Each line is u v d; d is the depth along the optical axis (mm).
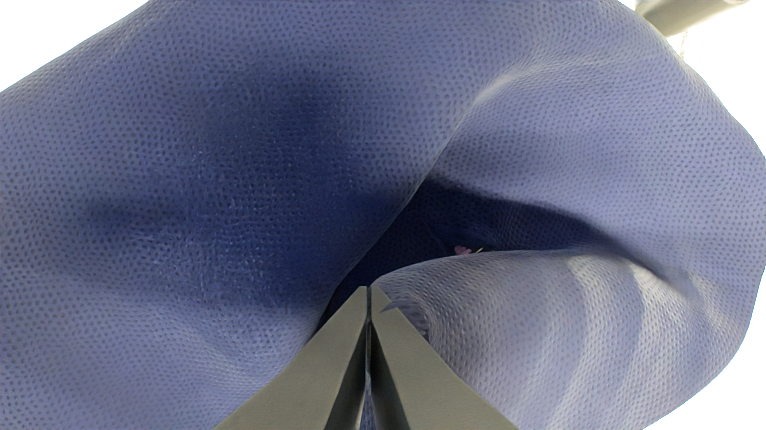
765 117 220
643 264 200
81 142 168
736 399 221
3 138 168
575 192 211
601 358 159
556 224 211
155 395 189
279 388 85
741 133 207
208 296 171
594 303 159
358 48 171
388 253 197
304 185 166
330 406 80
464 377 128
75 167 167
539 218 209
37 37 196
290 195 166
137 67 170
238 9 173
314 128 169
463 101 165
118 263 173
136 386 185
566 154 207
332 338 100
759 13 219
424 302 121
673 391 178
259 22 173
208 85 171
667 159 211
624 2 217
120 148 168
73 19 197
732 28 218
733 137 206
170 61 171
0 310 168
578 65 188
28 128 168
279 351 178
